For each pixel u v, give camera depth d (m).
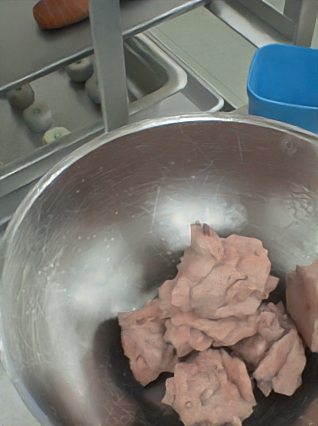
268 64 0.467
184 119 0.414
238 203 0.447
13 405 0.401
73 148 0.726
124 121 0.554
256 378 0.372
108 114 0.536
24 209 0.372
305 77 0.471
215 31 1.902
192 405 0.349
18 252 0.369
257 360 0.379
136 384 0.405
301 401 0.383
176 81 0.740
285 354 0.379
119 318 0.410
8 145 0.773
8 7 0.669
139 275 0.443
